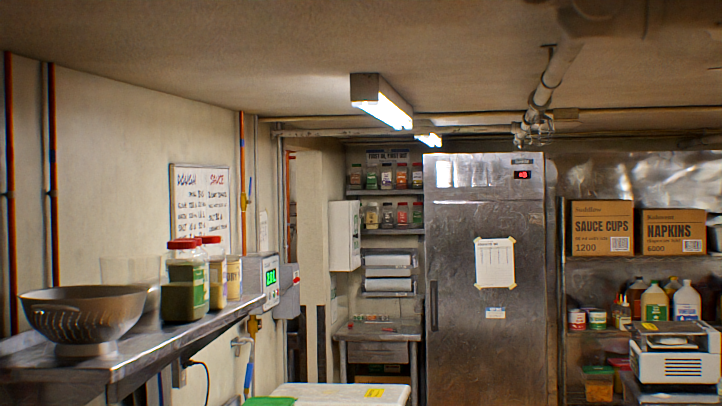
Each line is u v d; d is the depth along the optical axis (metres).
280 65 2.380
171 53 2.128
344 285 6.433
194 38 1.916
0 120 2.032
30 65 2.166
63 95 2.330
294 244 6.623
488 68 2.517
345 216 5.850
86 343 1.956
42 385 1.900
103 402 2.538
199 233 3.329
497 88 3.070
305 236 5.695
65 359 1.925
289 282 4.385
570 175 6.335
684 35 1.978
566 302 6.361
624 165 6.290
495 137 6.138
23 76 2.133
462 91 3.155
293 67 2.426
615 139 6.218
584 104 3.786
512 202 5.637
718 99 3.633
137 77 2.585
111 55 2.141
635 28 1.155
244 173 3.823
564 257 5.786
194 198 3.280
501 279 5.658
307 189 5.686
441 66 2.457
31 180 2.165
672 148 6.250
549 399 6.399
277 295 4.028
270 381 4.362
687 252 5.719
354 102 2.588
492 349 5.676
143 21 1.706
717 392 4.357
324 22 1.753
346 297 6.508
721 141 5.339
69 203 2.355
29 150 2.157
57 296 2.112
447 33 1.908
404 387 4.171
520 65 2.461
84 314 1.906
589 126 5.387
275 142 4.522
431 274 5.717
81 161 2.426
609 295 6.322
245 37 1.916
